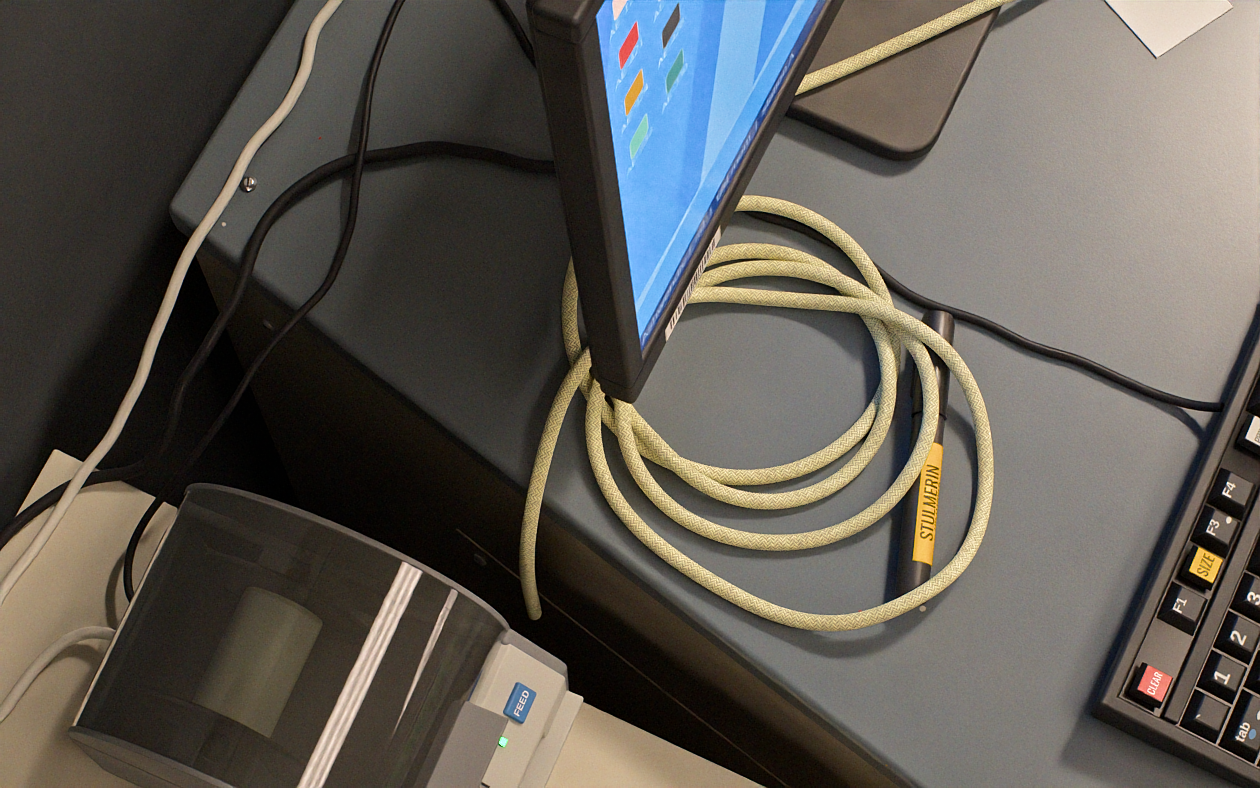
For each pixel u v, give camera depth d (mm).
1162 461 1007
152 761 890
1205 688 953
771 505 991
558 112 711
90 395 1161
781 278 1031
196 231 1027
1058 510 999
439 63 1062
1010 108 1061
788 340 1021
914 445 994
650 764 1021
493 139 1050
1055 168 1051
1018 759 963
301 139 1049
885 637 979
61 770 1014
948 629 981
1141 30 1074
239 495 926
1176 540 967
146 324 1193
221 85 1145
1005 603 985
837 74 1043
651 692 1175
